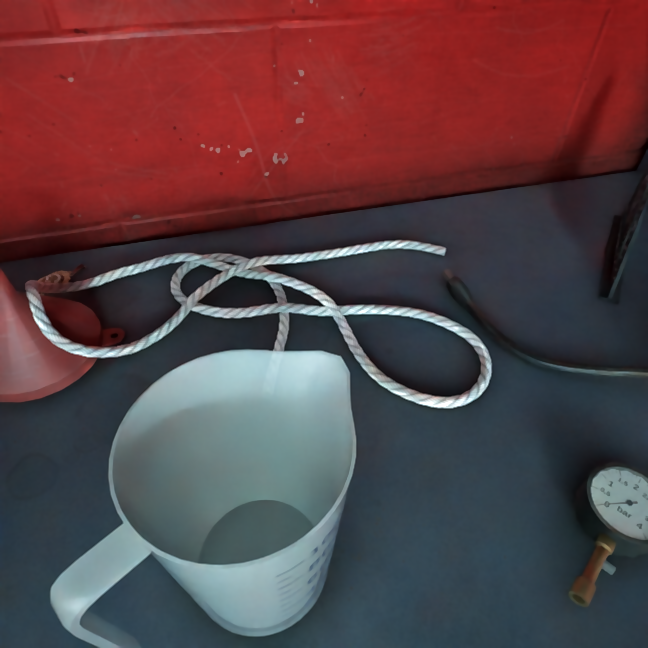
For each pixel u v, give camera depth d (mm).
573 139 689
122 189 556
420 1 505
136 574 333
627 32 595
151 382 446
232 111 530
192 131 533
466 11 525
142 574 333
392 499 374
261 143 565
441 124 613
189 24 462
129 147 526
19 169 510
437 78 569
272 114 544
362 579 334
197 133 536
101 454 395
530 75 600
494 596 329
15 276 542
